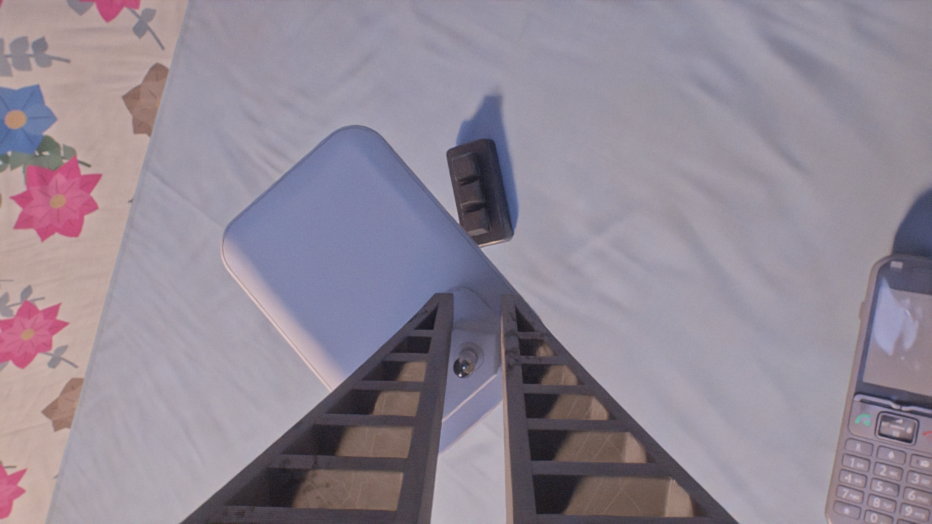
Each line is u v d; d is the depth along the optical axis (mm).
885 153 376
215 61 623
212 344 653
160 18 622
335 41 555
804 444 407
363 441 100
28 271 643
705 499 83
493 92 489
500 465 509
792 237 402
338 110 558
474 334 148
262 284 178
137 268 700
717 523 79
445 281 176
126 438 731
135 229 697
